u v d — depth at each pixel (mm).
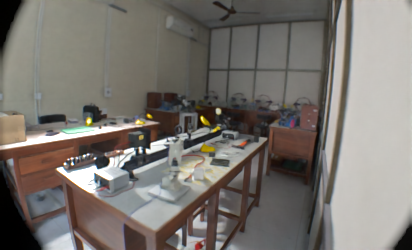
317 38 5281
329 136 1459
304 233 1896
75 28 3021
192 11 5388
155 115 4500
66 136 1818
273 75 5929
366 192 360
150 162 1279
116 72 3852
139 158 1185
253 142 2107
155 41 4686
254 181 3082
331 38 2116
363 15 543
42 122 2493
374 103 392
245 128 5875
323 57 5226
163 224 750
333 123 1270
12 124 1399
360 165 445
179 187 1001
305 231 1927
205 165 1391
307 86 5501
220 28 6653
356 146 518
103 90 3643
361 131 483
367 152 402
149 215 798
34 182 1505
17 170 1366
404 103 241
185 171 1270
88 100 3395
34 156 1499
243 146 1837
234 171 1395
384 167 288
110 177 940
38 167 1532
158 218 784
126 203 865
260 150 2158
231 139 2137
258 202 2361
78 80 3192
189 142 1693
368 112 435
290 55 5659
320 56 5283
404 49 246
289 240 1796
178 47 5465
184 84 5884
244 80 6372
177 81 5582
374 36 419
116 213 811
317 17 5080
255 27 6086
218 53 6751
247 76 6316
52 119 2708
